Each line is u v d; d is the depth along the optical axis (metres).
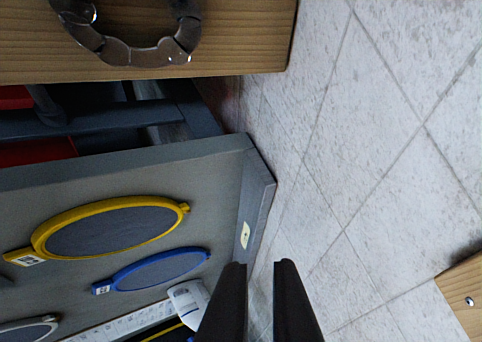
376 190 0.350
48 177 0.426
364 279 0.447
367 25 0.274
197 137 0.542
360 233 0.410
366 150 0.336
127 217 0.530
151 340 1.178
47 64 0.269
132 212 0.525
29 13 0.238
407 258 0.352
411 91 0.263
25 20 0.240
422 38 0.238
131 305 0.905
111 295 0.787
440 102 0.247
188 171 0.525
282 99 0.432
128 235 0.576
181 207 0.584
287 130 0.455
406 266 0.359
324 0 0.302
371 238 0.394
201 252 0.790
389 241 0.366
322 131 0.388
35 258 0.511
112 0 0.253
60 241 0.505
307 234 0.543
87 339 0.950
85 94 1.123
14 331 0.680
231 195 0.655
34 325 0.699
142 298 0.901
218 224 0.739
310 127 0.406
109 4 0.254
